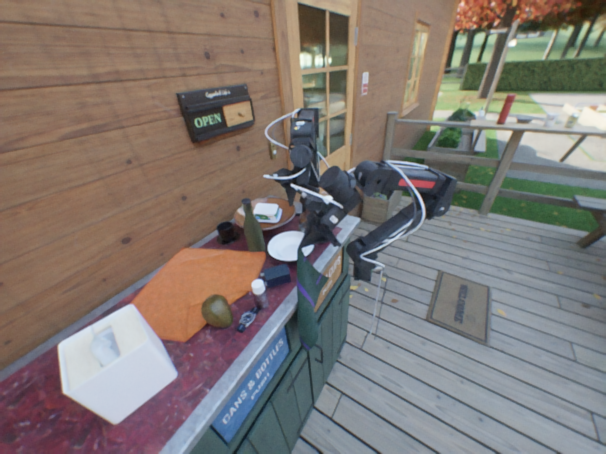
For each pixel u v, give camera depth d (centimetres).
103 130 63.4
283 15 103.4
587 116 580.5
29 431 47.7
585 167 384.0
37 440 46.4
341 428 126.4
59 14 51.9
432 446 118.7
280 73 111.7
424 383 143.3
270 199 111.7
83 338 48.3
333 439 122.8
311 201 53.1
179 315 68.3
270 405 78.6
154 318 67.9
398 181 58.1
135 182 73.1
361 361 153.8
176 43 72.7
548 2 693.1
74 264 65.6
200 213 96.2
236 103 94.4
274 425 86.4
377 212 271.2
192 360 57.7
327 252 88.2
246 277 79.3
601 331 162.4
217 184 99.6
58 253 62.2
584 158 415.2
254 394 72.1
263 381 75.1
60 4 51.6
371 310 184.7
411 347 159.7
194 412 49.0
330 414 131.5
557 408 128.8
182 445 44.8
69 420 48.9
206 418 48.2
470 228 265.1
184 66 76.4
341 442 121.6
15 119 50.5
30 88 51.3
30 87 51.1
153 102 71.6
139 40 64.9
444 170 325.3
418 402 134.1
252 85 101.5
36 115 52.8
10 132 50.4
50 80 53.2
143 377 48.2
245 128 104.5
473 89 1230.8
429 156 286.1
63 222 61.4
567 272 206.4
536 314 175.5
